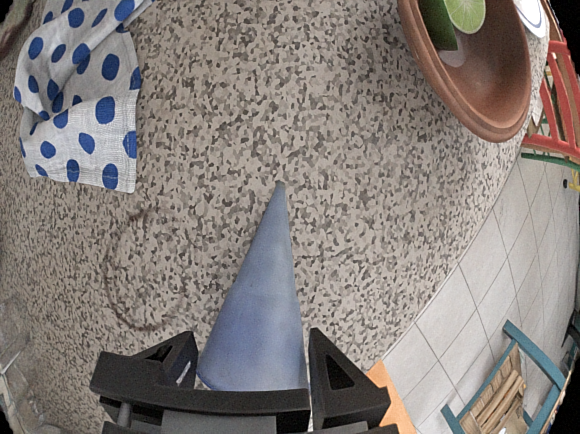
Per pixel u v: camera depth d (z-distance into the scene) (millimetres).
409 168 165
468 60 144
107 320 176
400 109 159
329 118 159
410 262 176
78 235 164
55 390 193
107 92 147
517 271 1205
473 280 1185
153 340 180
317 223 169
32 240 163
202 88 153
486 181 169
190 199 164
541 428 469
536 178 1106
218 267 171
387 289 179
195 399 77
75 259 167
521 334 1074
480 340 1267
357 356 187
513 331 1155
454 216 172
